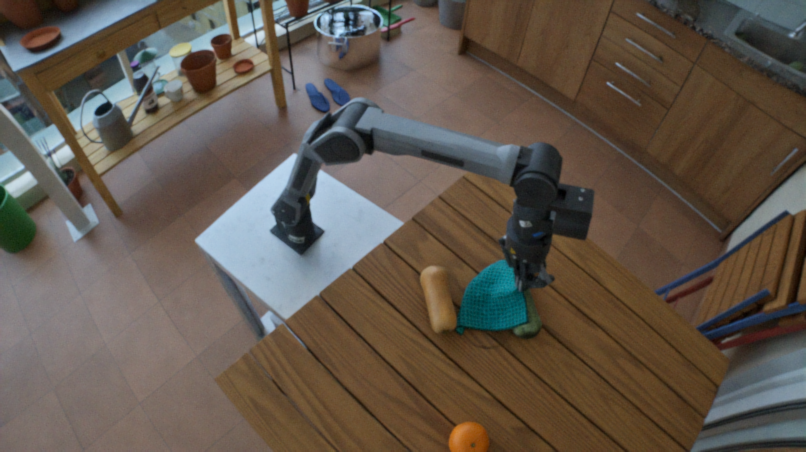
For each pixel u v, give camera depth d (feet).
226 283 3.552
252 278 2.974
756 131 4.873
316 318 2.718
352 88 7.670
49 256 5.366
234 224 3.209
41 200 5.921
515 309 2.684
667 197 6.782
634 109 6.358
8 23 4.014
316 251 3.129
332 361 2.572
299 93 7.528
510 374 2.588
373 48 7.819
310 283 2.987
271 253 3.095
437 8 9.597
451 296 2.864
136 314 5.050
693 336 2.764
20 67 3.524
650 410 2.458
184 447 4.219
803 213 3.066
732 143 5.279
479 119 7.417
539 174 1.792
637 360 2.682
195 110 5.946
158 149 6.642
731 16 5.050
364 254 3.142
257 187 3.416
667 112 5.971
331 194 3.420
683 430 2.370
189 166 6.465
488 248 3.087
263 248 3.113
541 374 2.594
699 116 5.497
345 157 2.093
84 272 5.291
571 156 7.097
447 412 2.441
